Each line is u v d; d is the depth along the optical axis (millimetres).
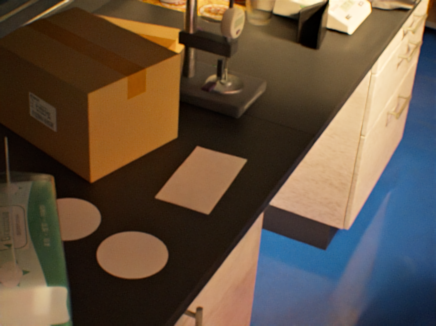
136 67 1397
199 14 2040
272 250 2608
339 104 1703
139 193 1398
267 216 2660
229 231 1327
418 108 3450
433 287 2494
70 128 1389
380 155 2679
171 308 1170
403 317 2376
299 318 2355
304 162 2484
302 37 1935
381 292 2466
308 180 2510
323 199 2520
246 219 1356
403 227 2746
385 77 2348
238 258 1526
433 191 2935
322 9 1951
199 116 1622
